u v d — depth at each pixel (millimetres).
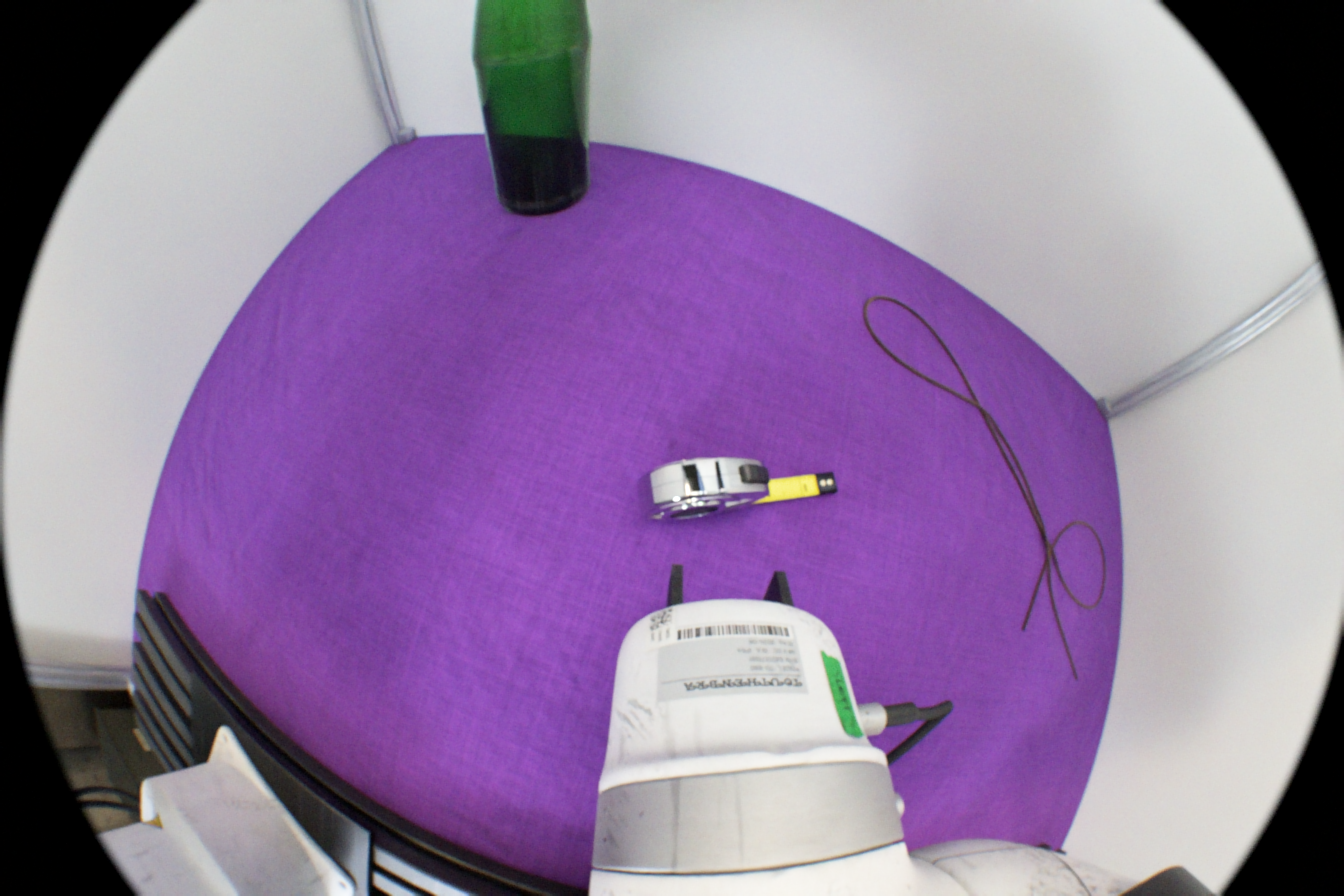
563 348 241
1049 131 132
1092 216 169
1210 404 154
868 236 330
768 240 299
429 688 174
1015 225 239
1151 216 113
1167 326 184
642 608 205
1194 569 163
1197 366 167
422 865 112
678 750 73
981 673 221
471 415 220
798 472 240
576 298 253
